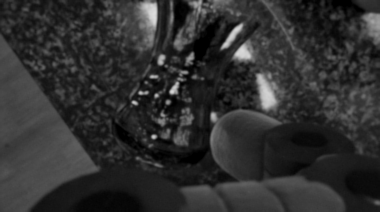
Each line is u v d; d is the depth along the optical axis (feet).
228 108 0.681
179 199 0.166
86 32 0.656
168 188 0.173
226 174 0.712
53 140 3.485
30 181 3.592
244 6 0.638
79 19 0.651
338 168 0.195
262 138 0.334
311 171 0.193
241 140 0.346
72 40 0.660
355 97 0.669
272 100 0.675
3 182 3.603
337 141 0.314
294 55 0.655
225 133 0.363
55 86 0.681
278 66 0.660
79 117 0.693
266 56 0.657
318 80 0.664
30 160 3.540
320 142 0.309
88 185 0.175
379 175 0.187
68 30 0.656
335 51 0.651
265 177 0.322
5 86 3.376
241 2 0.636
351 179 0.183
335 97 0.670
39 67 0.673
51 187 3.601
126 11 0.645
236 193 0.171
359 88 0.665
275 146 0.306
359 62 0.654
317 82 0.665
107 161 0.713
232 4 0.637
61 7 0.647
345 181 0.184
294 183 0.182
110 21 0.650
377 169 0.195
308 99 0.672
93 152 0.709
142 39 0.656
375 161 0.202
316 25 0.641
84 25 0.653
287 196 0.168
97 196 0.165
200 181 0.717
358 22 0.638
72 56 0.667
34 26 0.656
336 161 0.202
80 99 0.685
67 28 0.655
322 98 0.671
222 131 0.368
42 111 3.422
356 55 0.651
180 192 0.170
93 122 0.695
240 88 0.671
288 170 0.293
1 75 3.353
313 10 0.636
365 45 0.647
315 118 0.680
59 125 3.449
